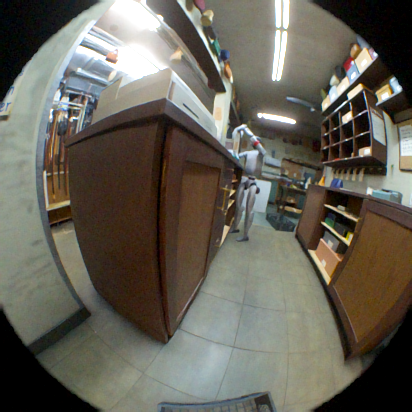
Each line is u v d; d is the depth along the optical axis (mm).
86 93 1647
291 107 2483
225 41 1003
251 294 846
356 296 362
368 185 687
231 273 1075
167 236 291
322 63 728
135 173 244
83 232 428
